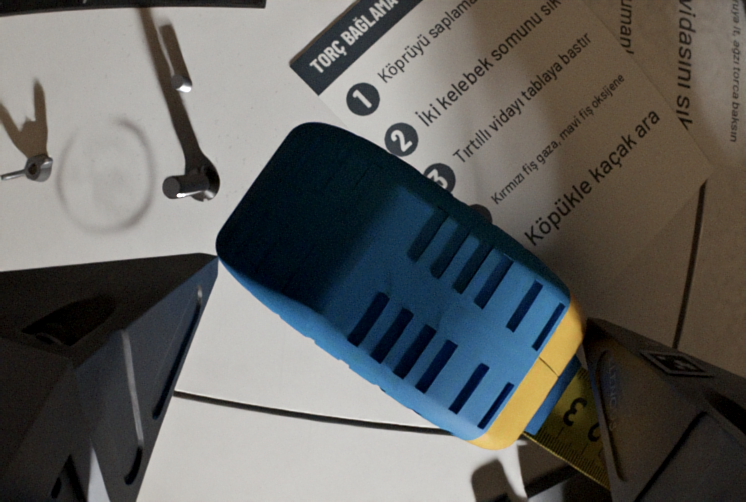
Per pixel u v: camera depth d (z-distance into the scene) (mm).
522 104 209
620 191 211
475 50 208
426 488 234
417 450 231
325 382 229
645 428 85
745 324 217
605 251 215
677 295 217
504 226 216
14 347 52
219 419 234
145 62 215
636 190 211
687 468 70
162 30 213
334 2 209
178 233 224
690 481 68
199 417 234
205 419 234
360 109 213
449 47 208
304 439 233
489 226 94
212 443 236
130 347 71
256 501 239
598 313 220
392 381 91
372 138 214
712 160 208
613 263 215
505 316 93
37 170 216
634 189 211
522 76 208
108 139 220
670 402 79
